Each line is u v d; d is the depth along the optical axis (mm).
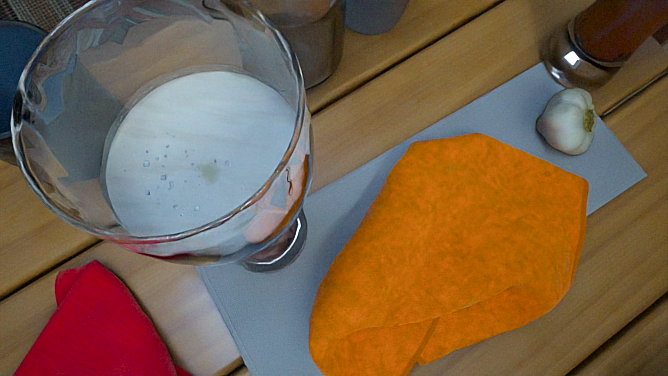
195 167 158
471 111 344
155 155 159
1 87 282
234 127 163
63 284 292
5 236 309
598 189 329
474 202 304
